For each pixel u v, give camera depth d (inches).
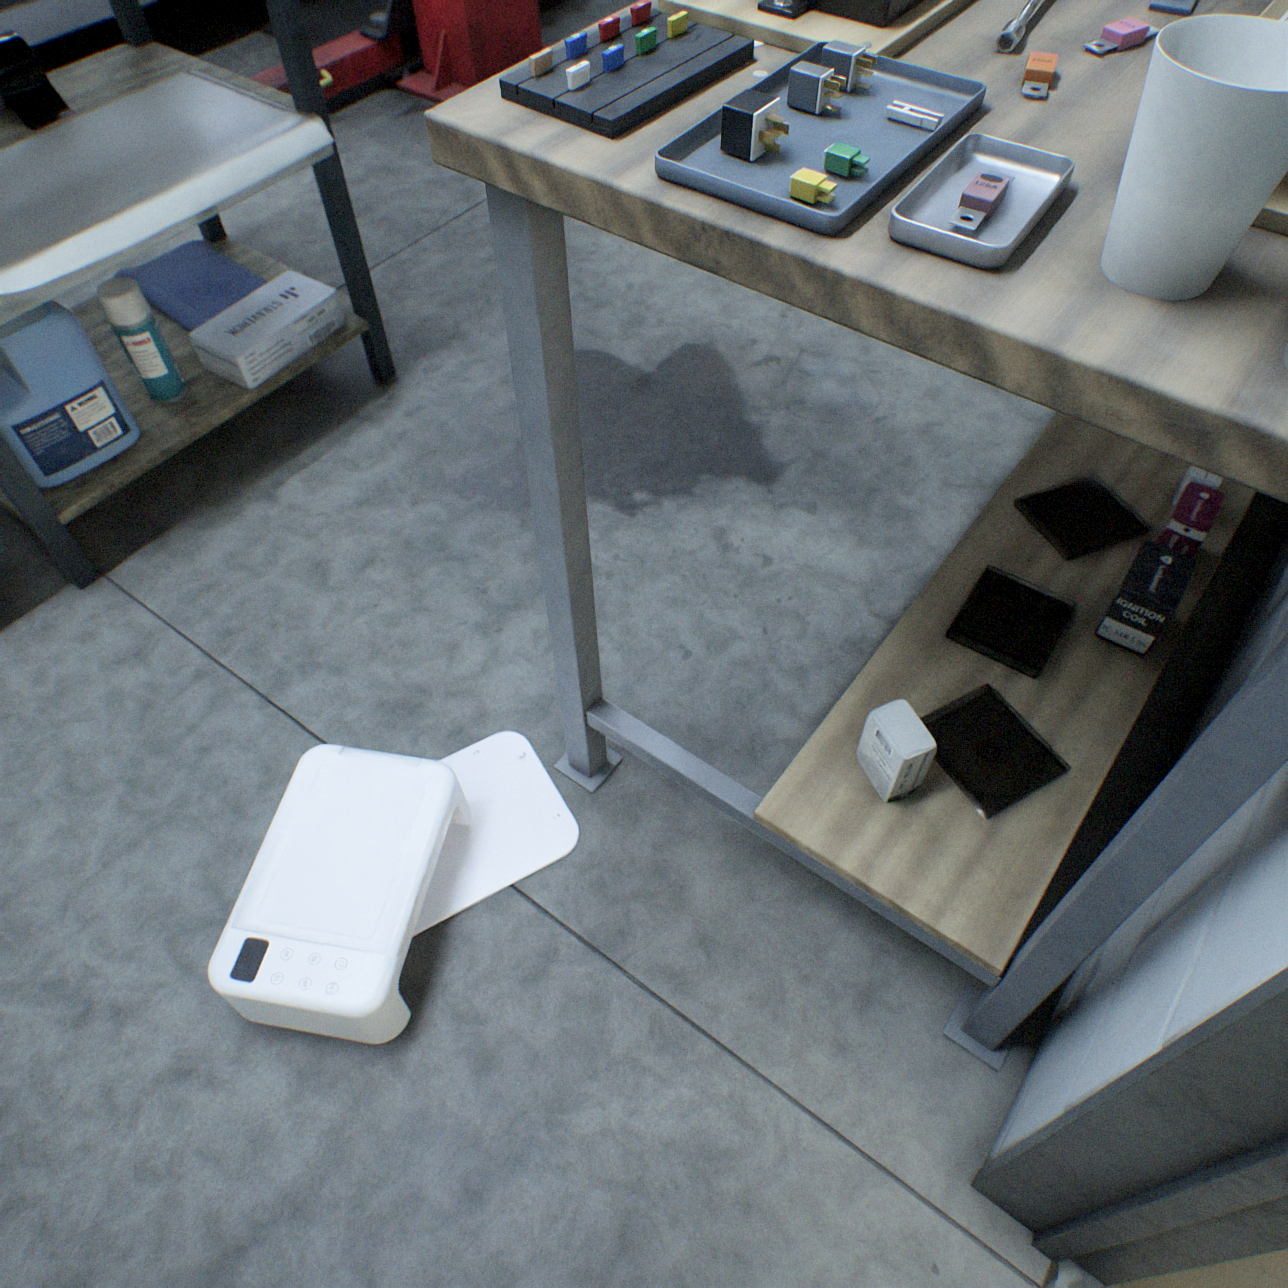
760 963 46.42
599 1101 42.73
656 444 69.50
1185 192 18.22
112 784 52.79
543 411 32.71
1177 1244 31.64
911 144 24.22
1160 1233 31.90
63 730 54.97
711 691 56.20
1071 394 19.56
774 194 22.77
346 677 57.07
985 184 21.87
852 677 56.71
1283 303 19.99
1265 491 18.41
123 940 47.42
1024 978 37.60
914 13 28.34
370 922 43.47
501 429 70.68
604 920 47.80
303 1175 41.05
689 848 50.13
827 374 74.27
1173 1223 29.69
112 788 52.64
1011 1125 40.01
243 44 113.61
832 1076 43.27
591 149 24.39
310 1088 43.17
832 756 44.89
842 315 21.74
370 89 105.84
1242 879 27.81
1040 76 26.01
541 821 50.97
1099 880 30.67
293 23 54.88
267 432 70.72
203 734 54.72
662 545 63.38
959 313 19.98
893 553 62.74
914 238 21.14
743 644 58.29
